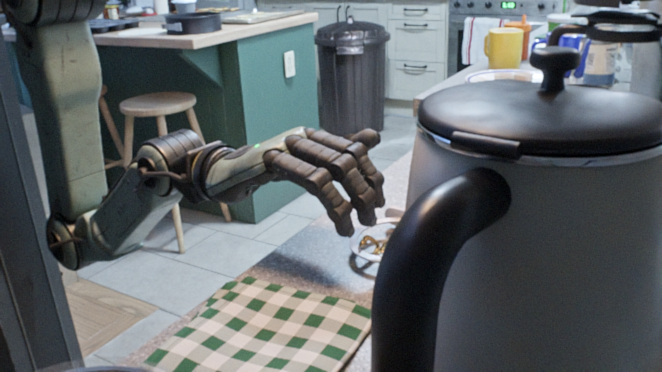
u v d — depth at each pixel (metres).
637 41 0.791
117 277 2.375
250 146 0.628
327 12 4.380
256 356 0.438
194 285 2.294
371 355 0.209
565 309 0.240
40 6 0.714
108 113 2.884
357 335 0.463
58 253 0.920
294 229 2.720
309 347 0.444
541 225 0.232
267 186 2.813
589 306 0.240
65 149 0.837
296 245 0.621
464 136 0.235
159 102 2.500
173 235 2.715
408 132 4.046
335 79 3.857
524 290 0.242
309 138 0.583
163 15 3.005
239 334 0.464
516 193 0.233
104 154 3.208
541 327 0.244
